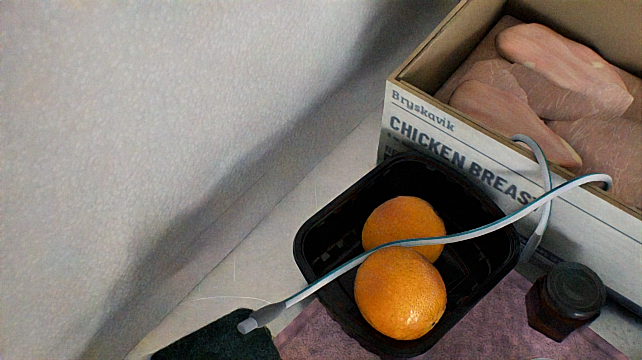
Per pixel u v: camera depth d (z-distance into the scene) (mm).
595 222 549
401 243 549
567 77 683
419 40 860
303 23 583
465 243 635
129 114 456
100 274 542
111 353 640
